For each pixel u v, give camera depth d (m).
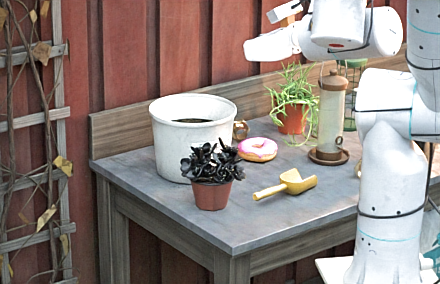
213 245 2.318
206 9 2.814
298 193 2.503
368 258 1.975
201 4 2.798
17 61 2.445
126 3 2.628
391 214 1.924
